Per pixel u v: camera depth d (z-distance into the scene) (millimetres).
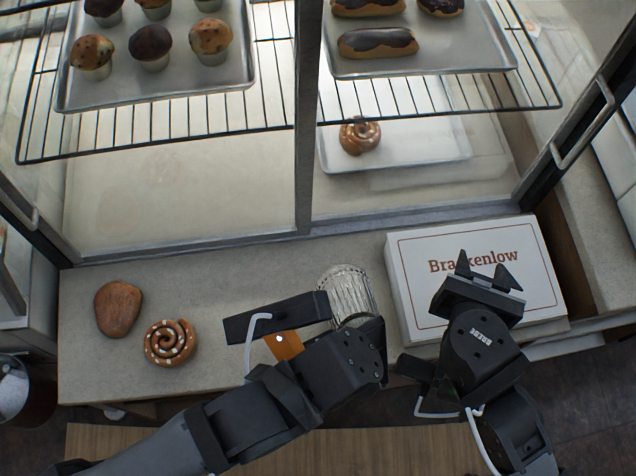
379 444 912
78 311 925
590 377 1703
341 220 1005
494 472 455
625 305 863
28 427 952
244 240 979
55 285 971
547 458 484
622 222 937
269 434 409
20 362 905
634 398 1674
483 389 480
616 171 924
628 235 926
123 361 891
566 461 1575
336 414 1616
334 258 1002
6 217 744
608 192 965
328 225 1018
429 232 948
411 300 890
